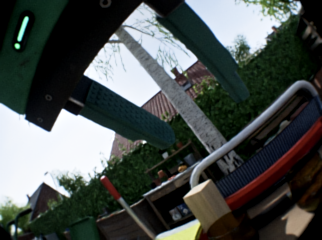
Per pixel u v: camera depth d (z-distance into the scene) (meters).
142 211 2.225
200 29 0.062
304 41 1.883
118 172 3.349
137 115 0.114
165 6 0.051
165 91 2.415
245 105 2.547
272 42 2.335
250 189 0.352
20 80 0.057
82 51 0.054
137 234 2.191
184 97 2.308
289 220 0.177
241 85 0.086
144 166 3.144
